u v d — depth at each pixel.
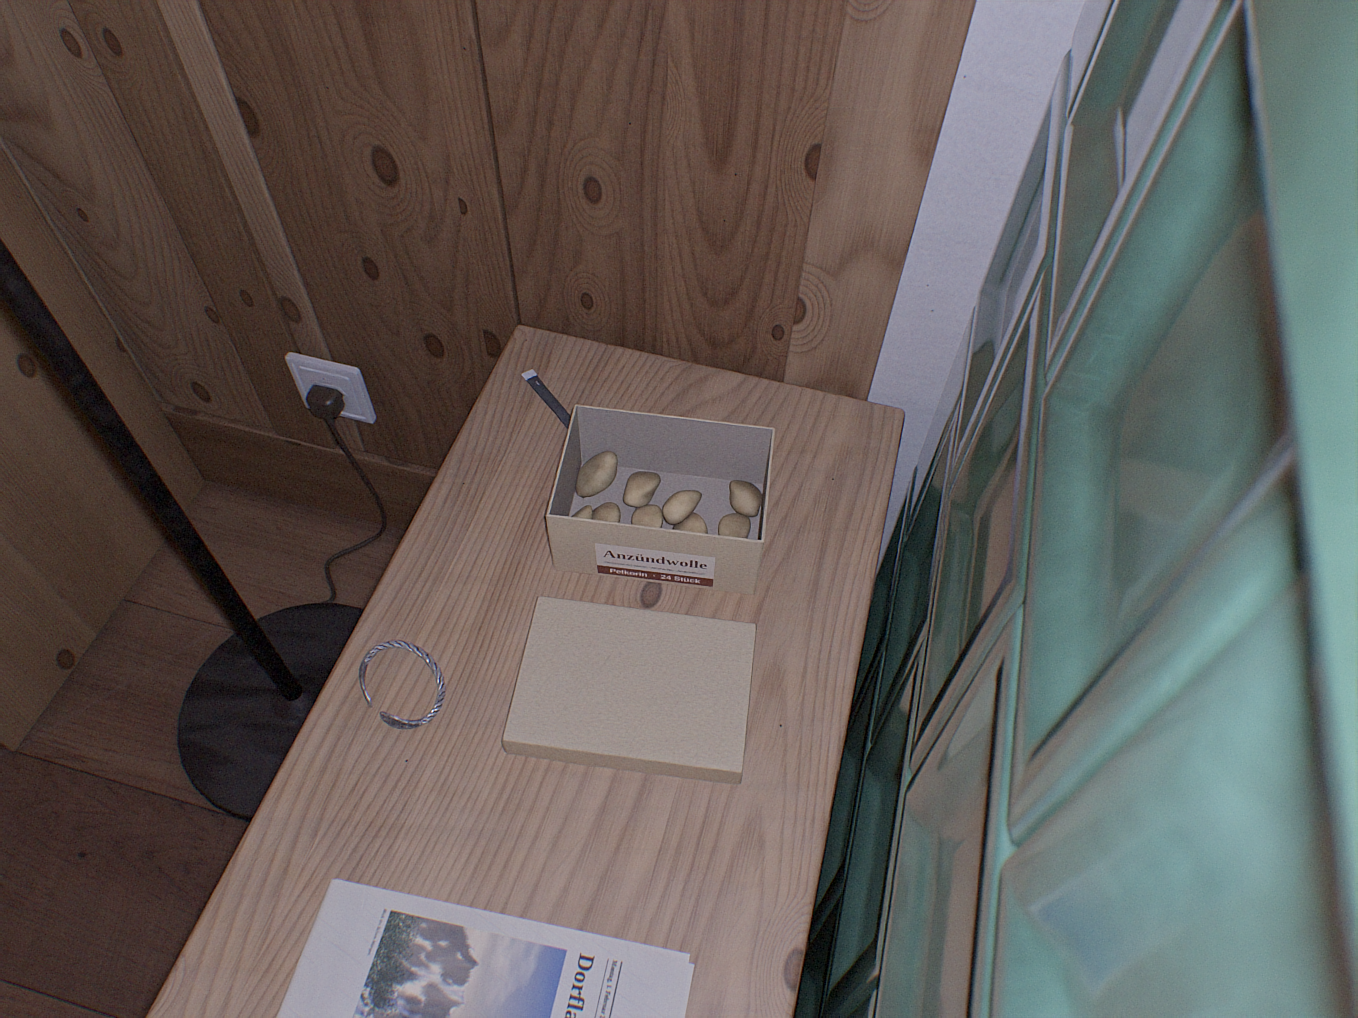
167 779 1.129
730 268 0.836
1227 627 0.201
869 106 0.677
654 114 0.739
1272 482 0.191
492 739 0.695
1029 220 0.676
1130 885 0.231
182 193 0.930
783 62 0.679
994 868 0.324
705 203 0.790
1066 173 0.508
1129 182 0.367
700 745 0.673
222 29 0.784
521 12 0.703
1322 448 0.131
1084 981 0.255
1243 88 0.285
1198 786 0.196
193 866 1.074
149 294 1.088
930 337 0.832
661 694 0.695
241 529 1.329
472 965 0.607
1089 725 0.263
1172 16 0.420
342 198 0.894
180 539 0.868
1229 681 0.187
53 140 0.936
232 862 0.643
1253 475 0.233
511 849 0.652
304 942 0.615
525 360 0.909
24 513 1.072
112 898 1.053
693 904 0.635
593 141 0.772
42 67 0.867
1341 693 0.113
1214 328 0.279
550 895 0.635
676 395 0.889
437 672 0.717
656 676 0.703
